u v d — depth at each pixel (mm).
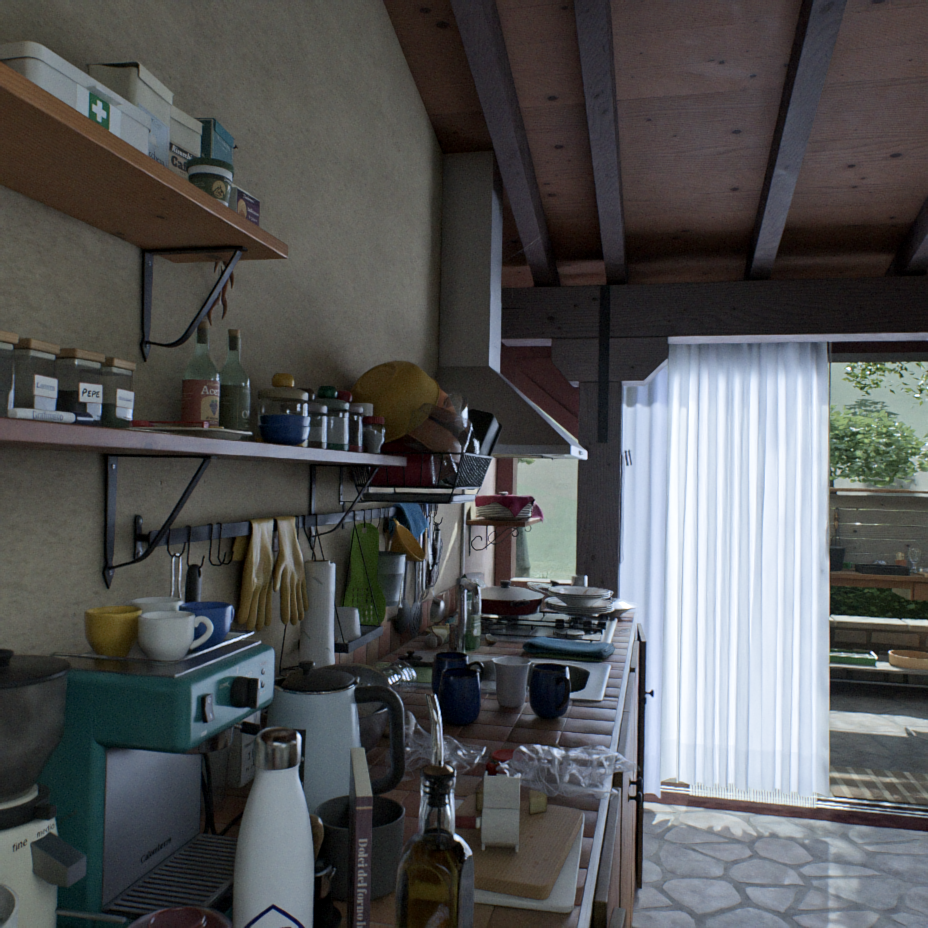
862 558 6153
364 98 2230
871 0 2235
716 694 3756
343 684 1229
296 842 766
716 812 3714
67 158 918
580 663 2393
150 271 1302
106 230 1191
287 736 778
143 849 974
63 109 824
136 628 972
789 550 3648
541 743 1673
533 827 1202
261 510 1695
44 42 1079
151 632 922
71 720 903
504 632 2830
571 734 1737
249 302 1629
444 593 3117
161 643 922
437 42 2501
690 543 3787
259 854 755
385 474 2048
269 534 1641
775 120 2726
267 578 1616
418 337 2770
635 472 3843
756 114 2705
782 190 2862
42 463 1090
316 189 1935
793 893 2989
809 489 3645
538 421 2776
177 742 876
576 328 3604
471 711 1758
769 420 3727
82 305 1160
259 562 1606
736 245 3498
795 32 2357
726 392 3773
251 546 1567
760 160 2934
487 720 1824
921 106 2613
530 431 2756
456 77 2641
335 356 2065
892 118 2676
